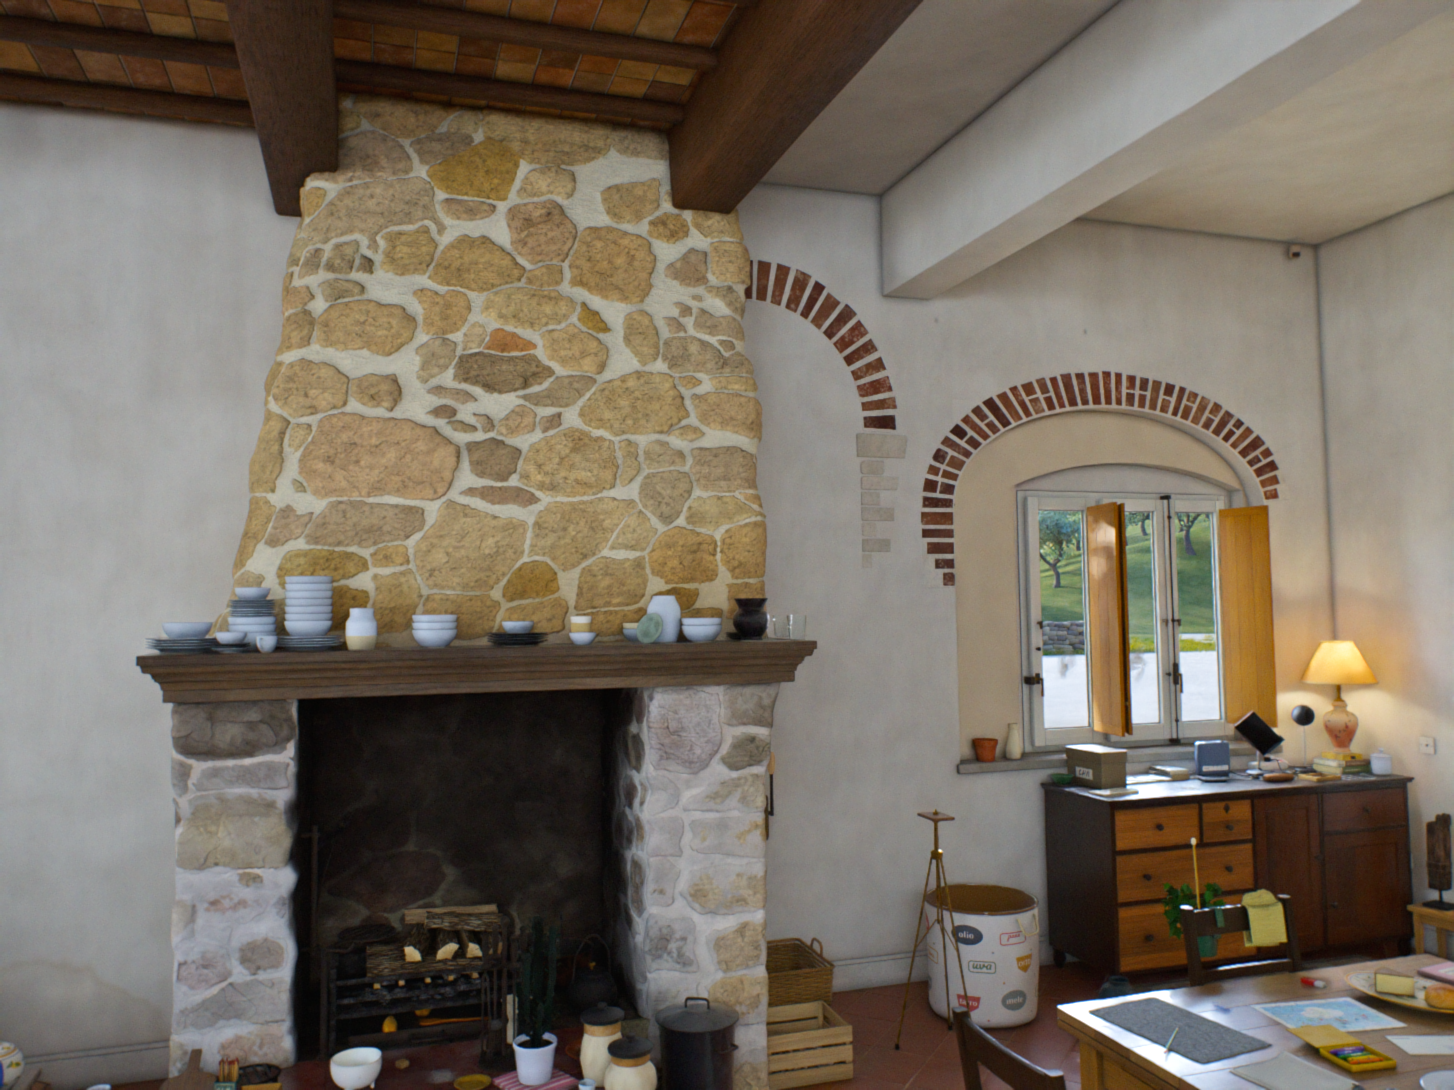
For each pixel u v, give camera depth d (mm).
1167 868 5273
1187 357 6187
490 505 4113
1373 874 5660
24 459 4407
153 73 4262
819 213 5548
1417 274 5888
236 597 3766
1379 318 6108
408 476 4031
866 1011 5035
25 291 4446
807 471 5437
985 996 4805
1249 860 5421
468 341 4257
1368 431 6170
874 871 5409
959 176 4885
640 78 4346
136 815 4446
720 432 4487
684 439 4419
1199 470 6309
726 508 4384
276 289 4738
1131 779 5678
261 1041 3588
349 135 4373
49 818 4353
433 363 4198
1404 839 5728
